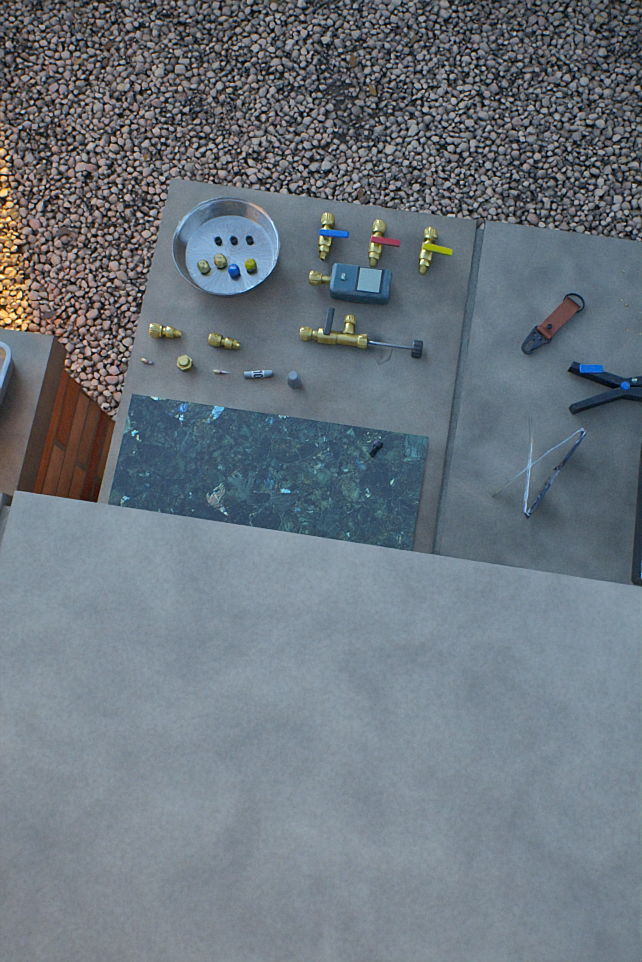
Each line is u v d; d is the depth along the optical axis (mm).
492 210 2134
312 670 627
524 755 614
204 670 627
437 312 1220
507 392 1196
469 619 634
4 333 1559
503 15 2260
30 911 594
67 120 2198
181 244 1216
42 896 596
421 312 1221
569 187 2154
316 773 612
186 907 594
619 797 608
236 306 1223
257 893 596
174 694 624
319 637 632
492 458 1177
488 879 597
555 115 2189
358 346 1194
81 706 622
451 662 628
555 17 2254
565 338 1212
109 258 2123
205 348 1211
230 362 1206
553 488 1168
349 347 1210
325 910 594
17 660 629
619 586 640
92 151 2180
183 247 1222
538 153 2178
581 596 638
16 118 2205
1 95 2220
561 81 2220
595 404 1173
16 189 2159
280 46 2236
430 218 1251
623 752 615
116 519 651
